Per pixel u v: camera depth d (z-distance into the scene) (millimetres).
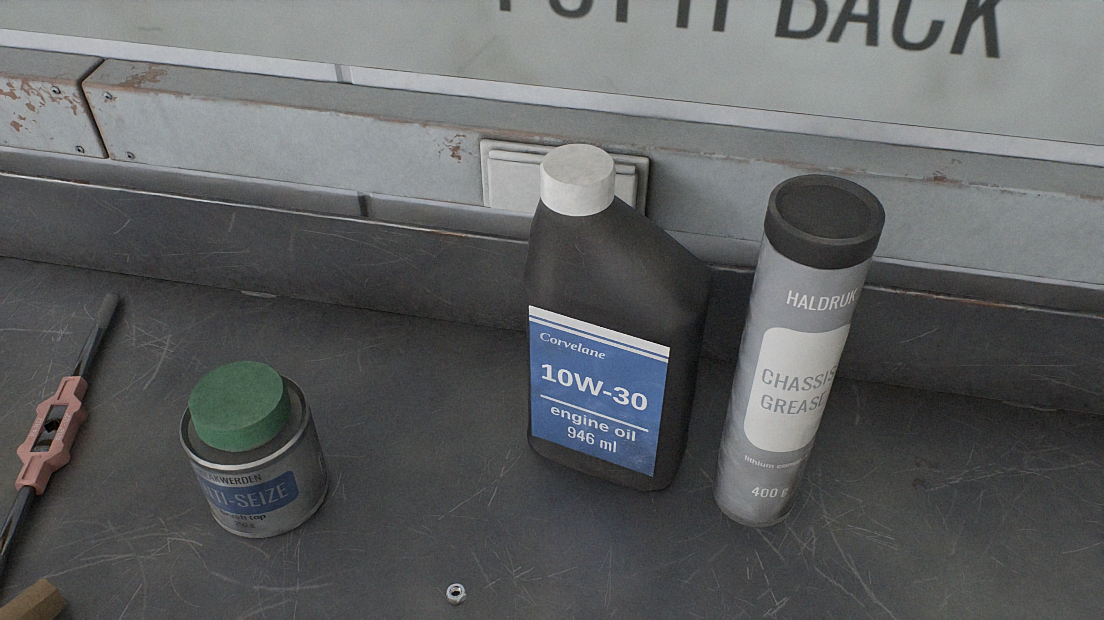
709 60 558
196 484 619
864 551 584
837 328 475
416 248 681
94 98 652
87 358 685
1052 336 622
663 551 583
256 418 537
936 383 671
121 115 658
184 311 736
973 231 585
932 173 571
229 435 534
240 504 562
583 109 627
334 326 724
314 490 592
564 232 500
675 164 594
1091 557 581
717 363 697
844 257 437
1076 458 635
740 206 607
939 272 661
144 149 675
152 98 642
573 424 592
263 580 569
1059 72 521
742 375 523
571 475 624
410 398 672
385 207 722
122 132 668
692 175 598
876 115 561
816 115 570
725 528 595
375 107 623
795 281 454
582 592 563
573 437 601
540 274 521
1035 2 498
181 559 579
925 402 670
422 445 642
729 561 578
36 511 604
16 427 653
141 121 658
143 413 662
